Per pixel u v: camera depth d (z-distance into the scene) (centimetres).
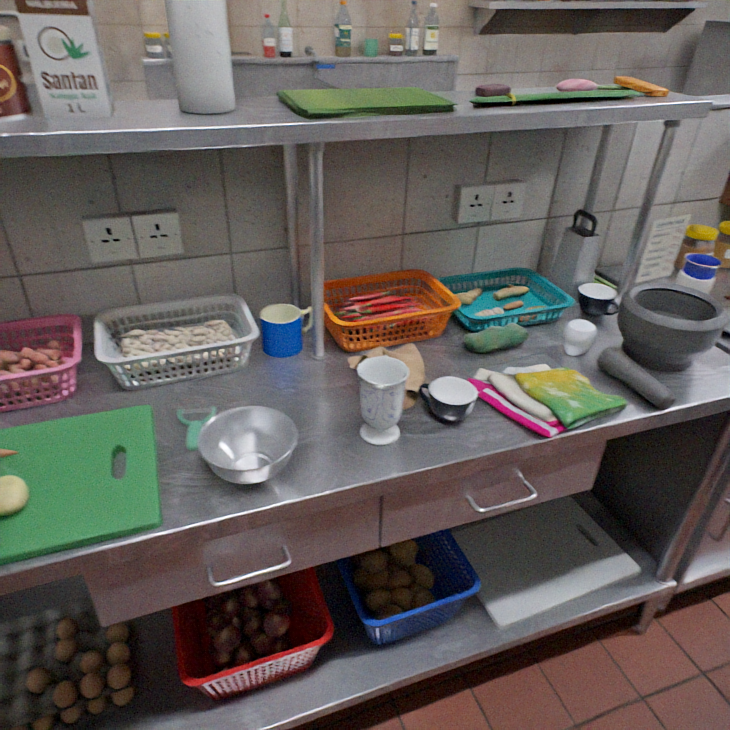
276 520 91.3
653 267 157.8
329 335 132.4
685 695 153.8
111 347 119.7
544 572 154.9
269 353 123.9
